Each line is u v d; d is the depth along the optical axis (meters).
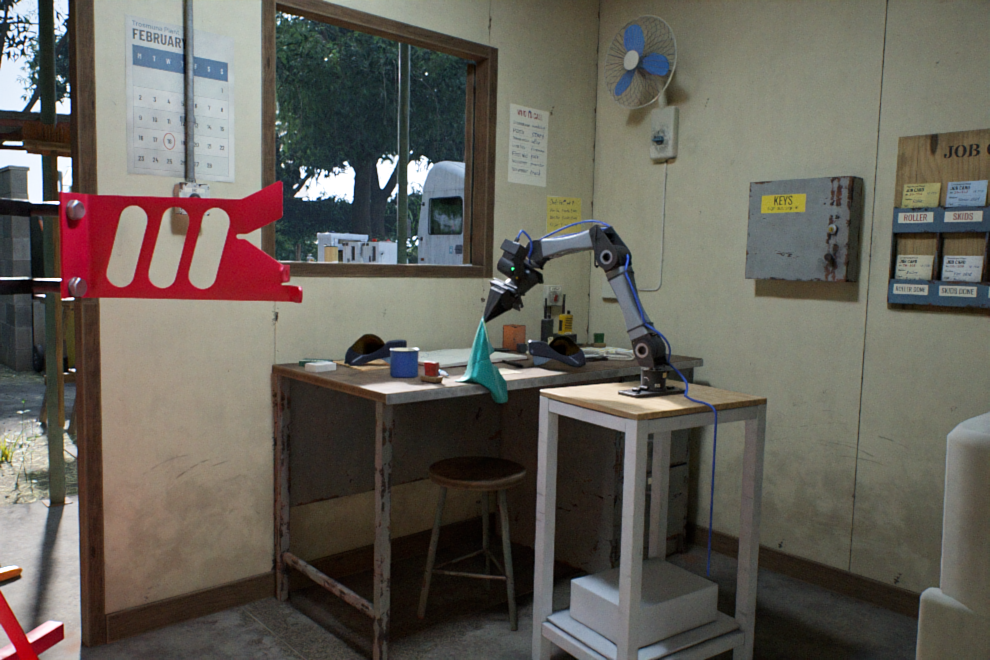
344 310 2.602
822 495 2.677
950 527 0.685
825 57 2.611
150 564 2.240
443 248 13.375
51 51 3.203
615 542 2.682
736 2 2.846
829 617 2.455
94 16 2.030
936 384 2.395
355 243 12.175
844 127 2.573
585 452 2.741
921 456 2.435
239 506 2.409
